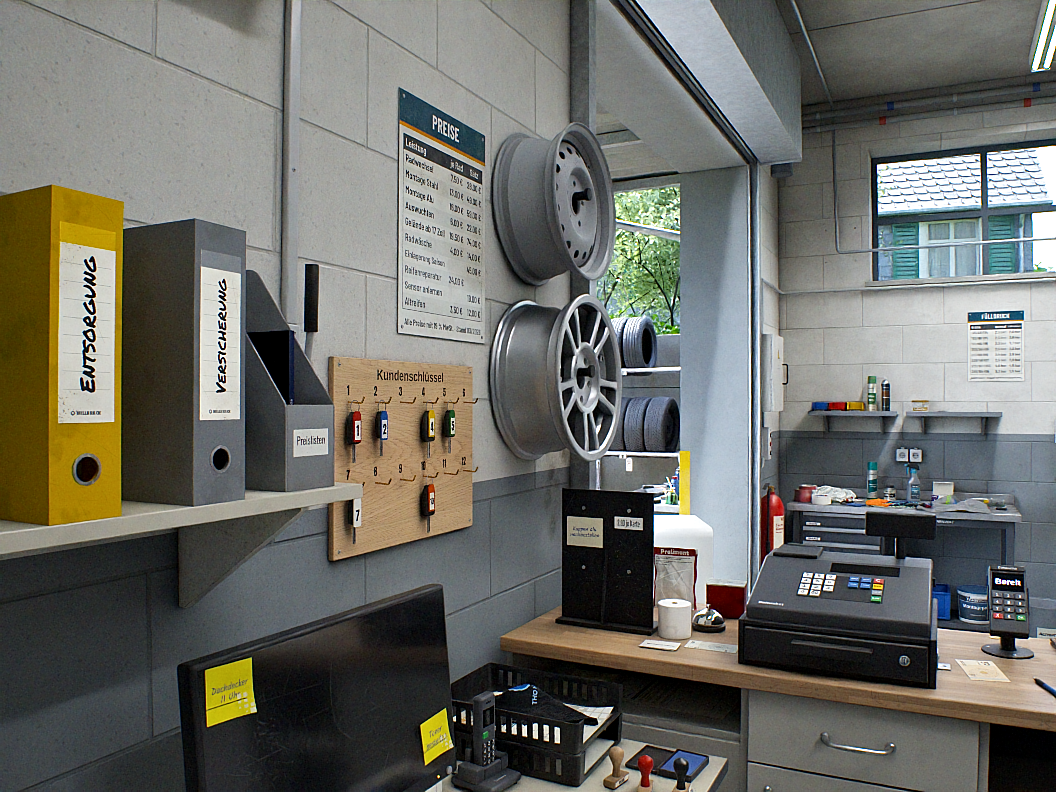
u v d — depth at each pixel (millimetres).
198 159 1244
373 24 1629
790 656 1713
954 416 4967
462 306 1928
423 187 1783
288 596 1418
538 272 2172
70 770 1049
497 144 2088
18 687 989
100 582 1095
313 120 1475
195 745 976
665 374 8336
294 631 1138
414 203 1753
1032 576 4930
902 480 5283
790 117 4343
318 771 1142
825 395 5510
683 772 1521
